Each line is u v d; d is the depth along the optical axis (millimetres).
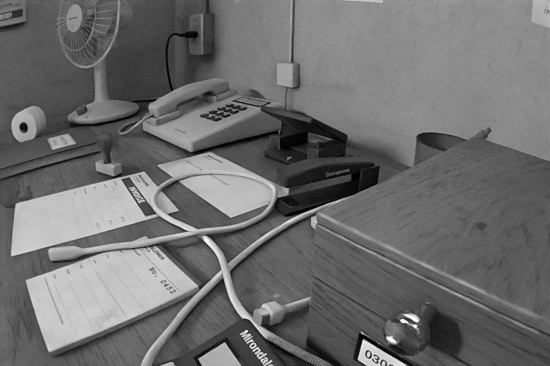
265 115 678
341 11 597
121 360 205
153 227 372
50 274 270
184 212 406
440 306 144
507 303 118
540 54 357
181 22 1064
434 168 255
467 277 135
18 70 805
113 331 229
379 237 167
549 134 377
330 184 436
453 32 451
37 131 676
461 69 460
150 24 1048
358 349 190
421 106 531
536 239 159
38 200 414
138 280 280
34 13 775
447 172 249
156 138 679
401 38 523
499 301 121
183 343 227
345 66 627
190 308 256
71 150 564
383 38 549
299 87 733
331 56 646
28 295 246
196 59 1037
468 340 135
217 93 758
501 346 122
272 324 241
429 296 148
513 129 420
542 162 284
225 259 308
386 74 566
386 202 202
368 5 550
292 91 752
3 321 210
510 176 246
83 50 779
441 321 145
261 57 802
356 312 186
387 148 604
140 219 385
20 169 501
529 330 111
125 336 226
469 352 135
